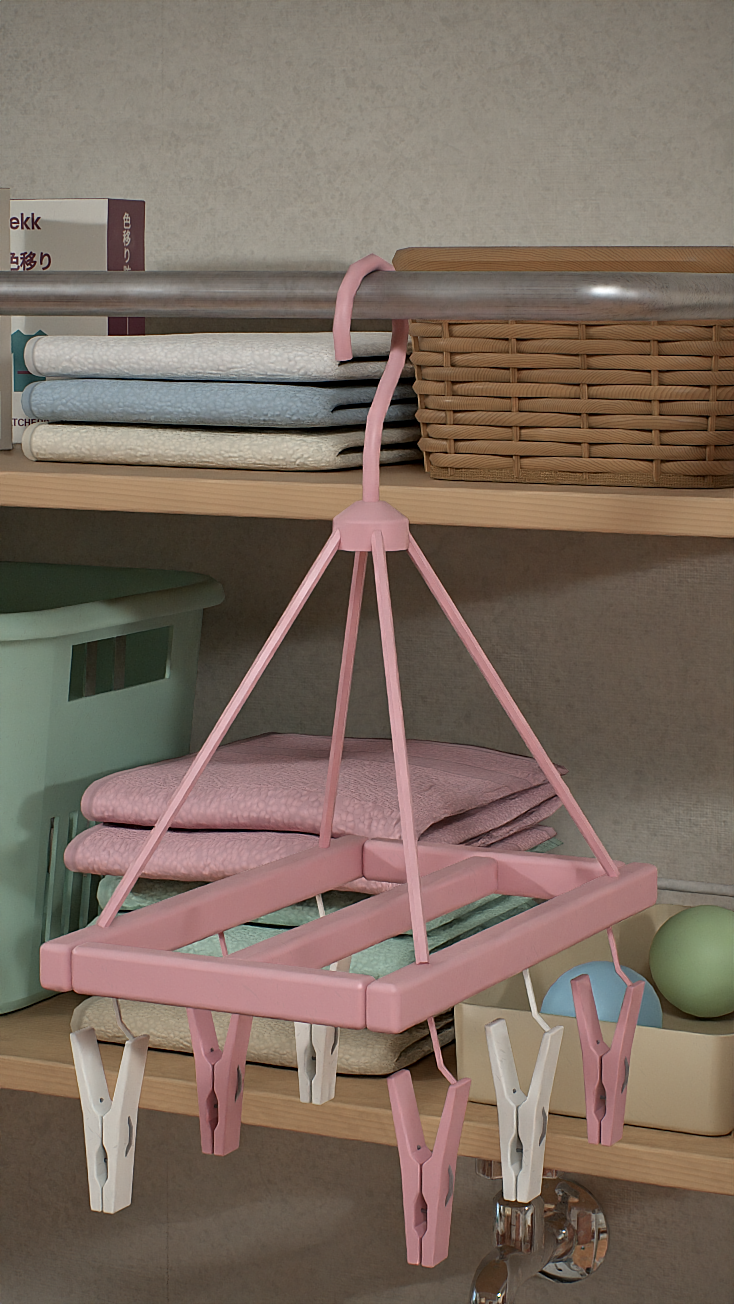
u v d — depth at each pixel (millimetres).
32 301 1049
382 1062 1321
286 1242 1707
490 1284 1538
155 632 1607
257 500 1274
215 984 926
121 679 1716
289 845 1324
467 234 1586
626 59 1535
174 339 1359
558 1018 1261
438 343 1263
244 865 1324
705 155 1521
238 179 1645
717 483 1232
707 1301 1592
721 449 1230
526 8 1556
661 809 1572
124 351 1359
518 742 1606
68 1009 1454
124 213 1544
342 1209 1688
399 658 1633
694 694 1556
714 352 1215
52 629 1397
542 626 1592
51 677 1419
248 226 1645
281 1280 1712
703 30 1514
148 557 1698
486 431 1263
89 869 1359
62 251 1541
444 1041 1376
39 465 1375
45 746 1425
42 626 1393
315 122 1619
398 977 908
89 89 1682
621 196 1544
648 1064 1245
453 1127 930
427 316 984
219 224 1653
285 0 1620
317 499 1261
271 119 1631
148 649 1609
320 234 1626
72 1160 1769
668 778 1568
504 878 1107
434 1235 934
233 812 1342
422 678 1628
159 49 1658
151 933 996
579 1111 1263
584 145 1550
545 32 1553
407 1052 1347
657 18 1525
